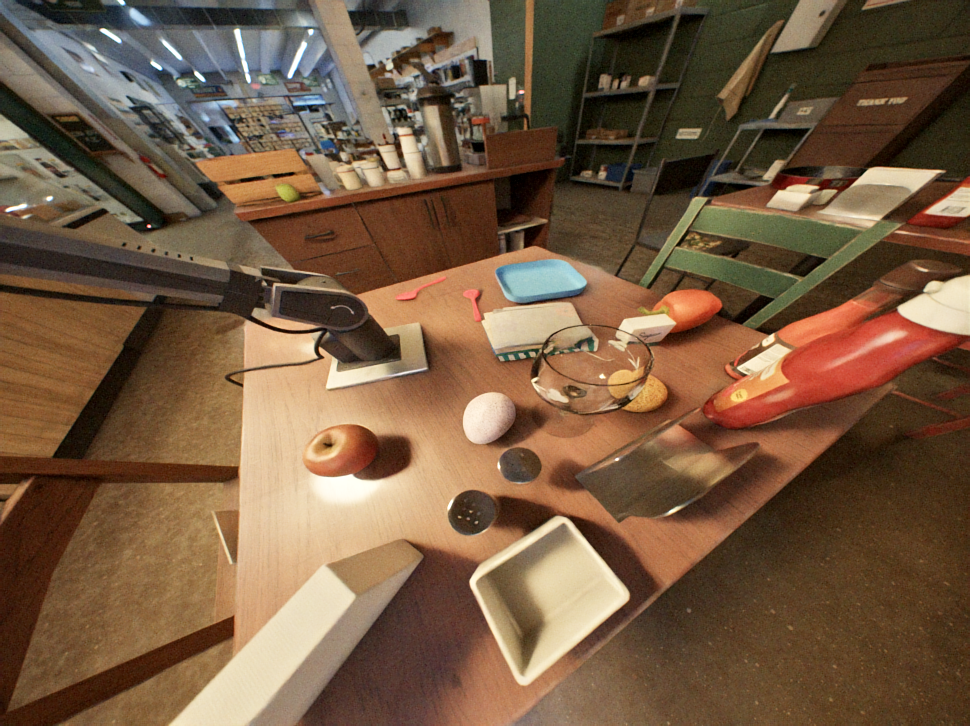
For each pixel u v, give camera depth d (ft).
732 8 7.652
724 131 9.221
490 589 0.602
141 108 19.970
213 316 6.191
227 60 29.696
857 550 2.303
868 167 6.727
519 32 12.964
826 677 1.824
